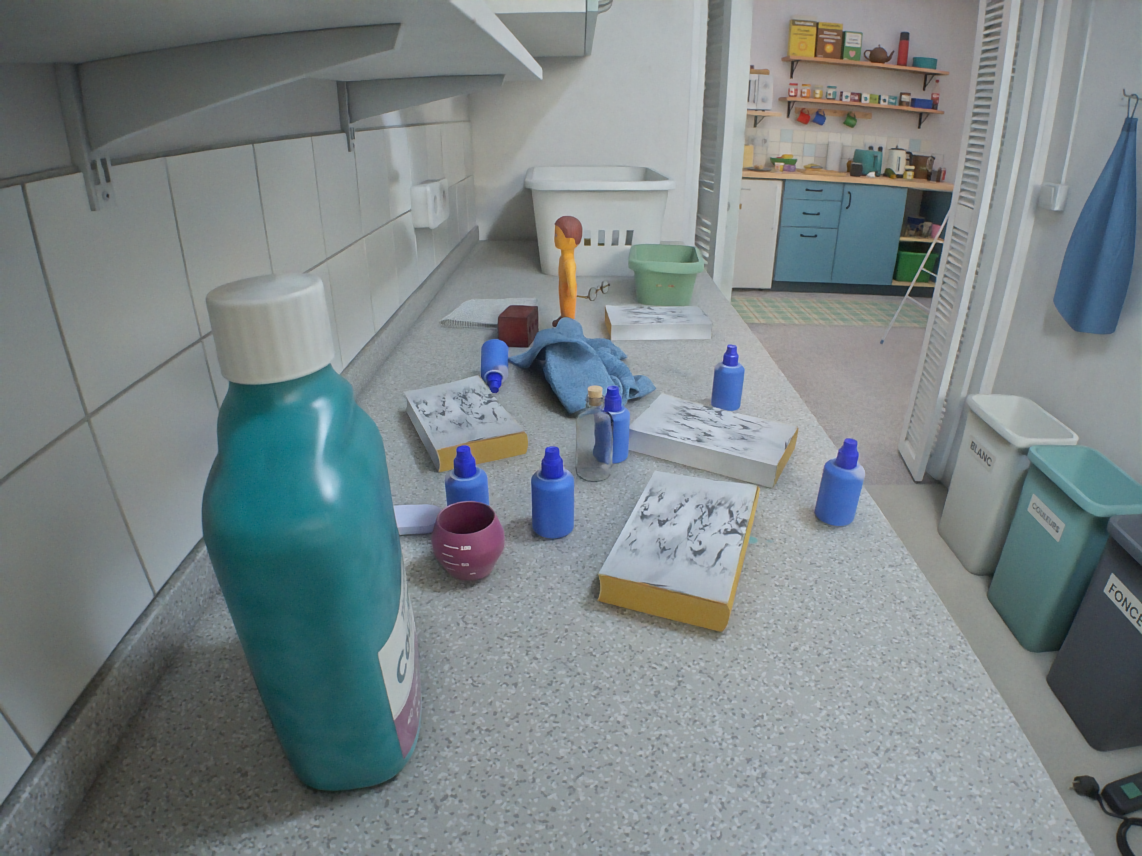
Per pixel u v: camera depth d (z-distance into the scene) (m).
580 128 1.774
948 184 4.405
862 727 0.398
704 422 0.745
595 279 1.472
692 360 1.005
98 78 0.333
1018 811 0.329
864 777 0.364
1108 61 1.423
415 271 1.208
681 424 0.741
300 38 0.327
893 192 4.422
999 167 1.884
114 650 0.394
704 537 0.545
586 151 1.803
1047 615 1.491
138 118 0.345
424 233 1.268
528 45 1.404
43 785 0.303
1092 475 1.551
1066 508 1.419
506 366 0.904
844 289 4.843
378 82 0.792
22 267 0.311
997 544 1.797
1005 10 1.631
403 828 0.340
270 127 0.619
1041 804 0.330
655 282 1.251
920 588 0.520
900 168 4.554
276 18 0.278
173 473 0.468
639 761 0.383
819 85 4.474
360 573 0.302
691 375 0.949
